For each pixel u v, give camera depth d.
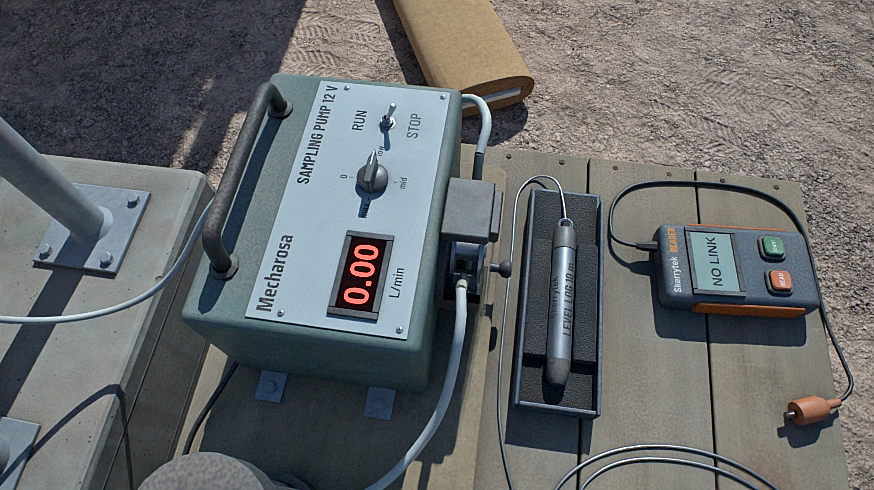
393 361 0.383
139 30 1.589
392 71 1.484
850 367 1.089
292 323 0.372
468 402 0.475
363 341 0.367
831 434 0.471
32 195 0.638
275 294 0.381
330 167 0.430
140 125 1.421
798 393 0.488
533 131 1.380
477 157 0.451
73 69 1.524
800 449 0.466
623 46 1.511
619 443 0.473
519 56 1.379
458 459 0.454
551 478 0.462
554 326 0.490
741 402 0.486
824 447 0.466
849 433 1.030
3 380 0.661
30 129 1.427
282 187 0.424
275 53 1.527
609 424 0.481
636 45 1.512
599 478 0.461
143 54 1.542
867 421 1.039
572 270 0.515
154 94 1.470
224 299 0.382
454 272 0.468
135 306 0.703
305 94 0.467
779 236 0.528
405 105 0.457
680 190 0.590
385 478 0.424
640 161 1.331
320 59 1.511
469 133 1.382
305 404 0.477
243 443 0.463
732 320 0.522
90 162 0.813
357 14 1.592
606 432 0.478
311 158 0.434
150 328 0.709
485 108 0.463
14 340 0.685
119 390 0.661
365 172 0.404
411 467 0.452
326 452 0.459
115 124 1.425
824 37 1.519
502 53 1.358
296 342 0.377
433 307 0.434
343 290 0.380
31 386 0.657
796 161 1.324
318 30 1.565
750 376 0.497
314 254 0.395
